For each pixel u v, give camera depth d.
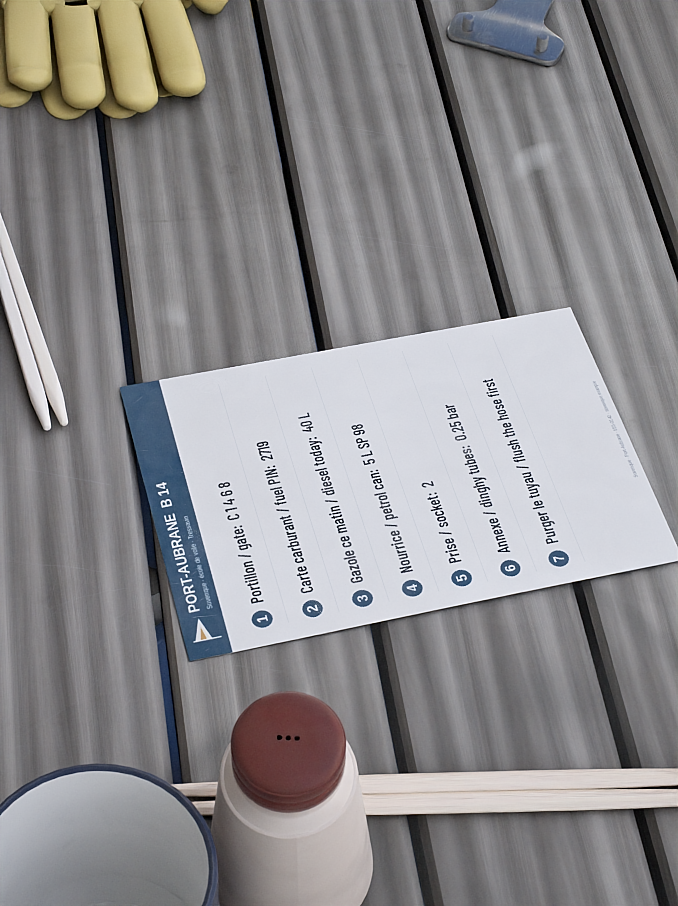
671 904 0.791
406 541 0.889
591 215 1.017
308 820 0.712
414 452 0.920
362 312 0.973
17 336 0.951
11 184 1.021
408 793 0.811
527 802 0.808
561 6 1.114
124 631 0.860
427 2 1.116
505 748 0.829
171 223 1.007
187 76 1.054
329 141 1.045
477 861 0.798
